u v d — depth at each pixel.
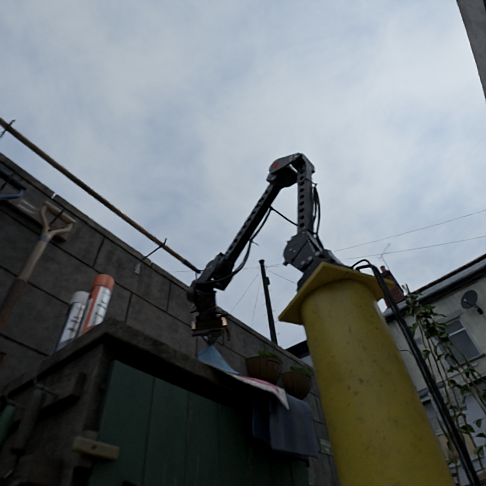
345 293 0.559
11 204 1.174
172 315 1.652
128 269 1.566
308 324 0.573
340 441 0.414
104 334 0.637
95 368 0.604
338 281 0.582
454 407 1.707
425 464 0.348
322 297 0.571
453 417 1.640
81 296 1.031
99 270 1.409
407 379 0.449
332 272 0.569
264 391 0.935
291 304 0.622
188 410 0.709
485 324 7.256
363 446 0.383
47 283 1.160
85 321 0.861
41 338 1.029
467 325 7.522
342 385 0.452
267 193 1.033
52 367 0.713
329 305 0.552
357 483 0.364
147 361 0.717
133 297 1.493
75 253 1.345
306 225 0.808
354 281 0.584
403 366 0.470
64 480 0.455
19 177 1.294
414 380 7.573
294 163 0.985
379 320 0.527
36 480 0.433
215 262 0.966
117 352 0.664
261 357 1.945
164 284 1.733
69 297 1.209
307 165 0.974
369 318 0.520
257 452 0.811
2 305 0.870
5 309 0.863
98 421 0.539
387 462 0.357
